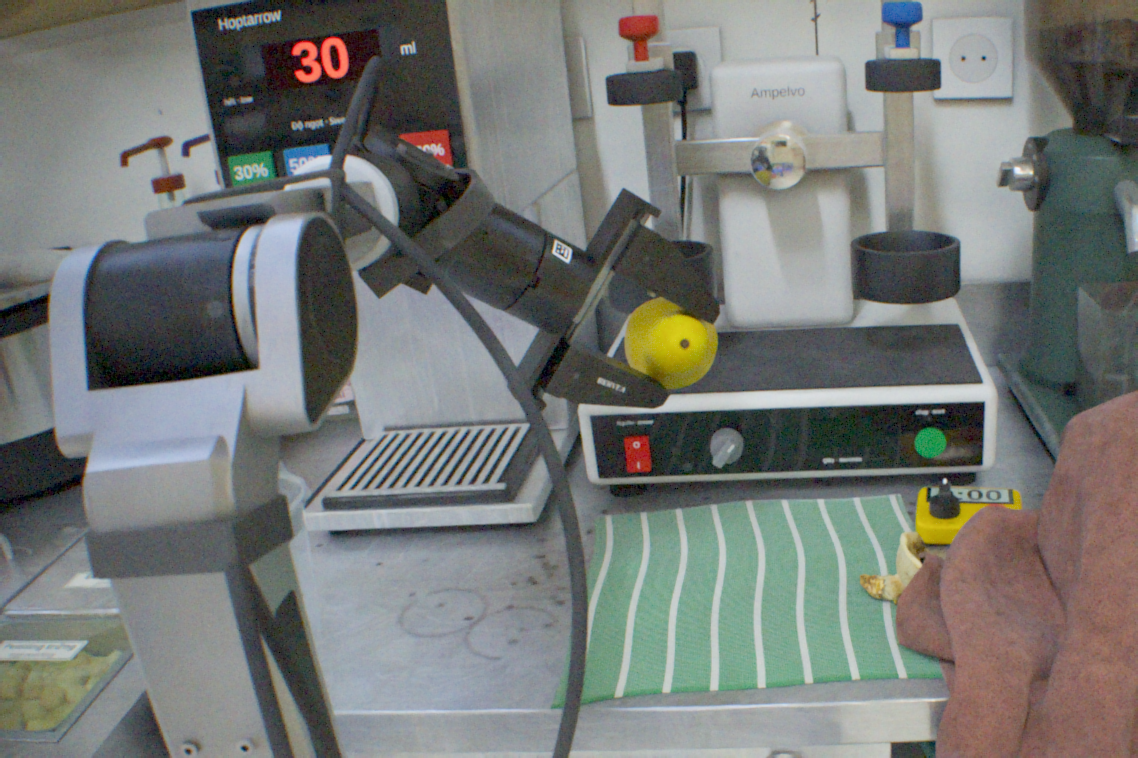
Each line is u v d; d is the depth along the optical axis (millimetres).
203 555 289
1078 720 602
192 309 310
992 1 999
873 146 899
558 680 670
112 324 308
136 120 1041
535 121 865
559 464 366
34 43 993
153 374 319
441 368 945
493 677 675
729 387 862
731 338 981
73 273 307
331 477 992
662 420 857
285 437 1085
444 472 870
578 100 1037
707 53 1016
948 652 647
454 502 844
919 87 783
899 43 789
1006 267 1131
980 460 868
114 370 315
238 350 317
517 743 654
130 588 299
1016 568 702
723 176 939
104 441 299
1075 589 615
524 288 598
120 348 311
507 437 933
